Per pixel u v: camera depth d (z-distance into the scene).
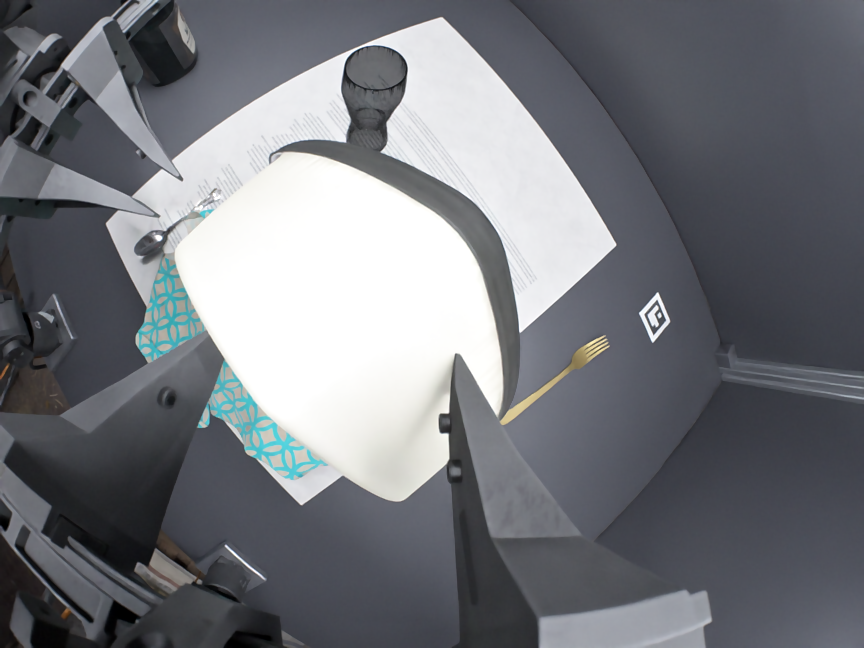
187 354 0.083
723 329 0.555
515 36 0.450
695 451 0.505
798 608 0.140
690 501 0.430
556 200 0.466
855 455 0.210
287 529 0.387
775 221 0.335
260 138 0.369
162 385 0.074
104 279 0.321
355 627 0.409
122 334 0.331
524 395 0.460
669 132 0.418
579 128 0.478
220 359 0.100
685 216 0.498
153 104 0.323
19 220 0.260
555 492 0.480
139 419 0.065
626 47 0.366
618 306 0.497
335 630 0.401
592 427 0.491
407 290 0.081
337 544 0.403
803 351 0.378
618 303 0.497
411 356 0.088
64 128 0.074
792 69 0.173
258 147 0.369
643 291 0.510
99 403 0.057
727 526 0.337
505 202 0.447
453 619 0.448
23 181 0.057
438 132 0.423
